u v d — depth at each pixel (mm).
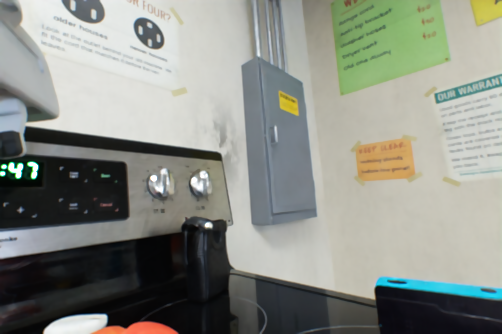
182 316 316
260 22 1266
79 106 609
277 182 965
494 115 980
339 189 1400
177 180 473
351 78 1398
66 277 340
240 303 345
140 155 437
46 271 327
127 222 384
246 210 971
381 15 1310
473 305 182
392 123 1235
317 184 1422
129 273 397
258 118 992
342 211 1378
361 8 1388
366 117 1326
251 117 1020
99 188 371
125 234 376
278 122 1039
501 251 940
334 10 1505
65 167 348
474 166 1010
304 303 333
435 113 1115
